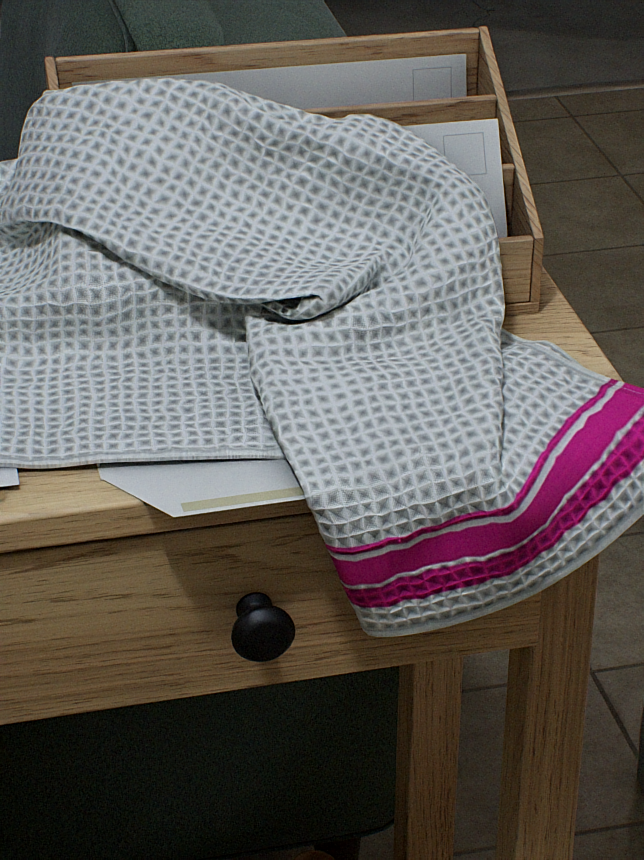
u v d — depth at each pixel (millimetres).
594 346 1199
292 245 1183
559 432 1110
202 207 1184
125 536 1073
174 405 1129
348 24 3769
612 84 3539
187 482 1077
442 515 1076
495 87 1256
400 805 1598
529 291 1222
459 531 1085
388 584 1093
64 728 1636
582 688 1232
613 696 2181
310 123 1186
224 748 1683
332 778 1732
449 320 1155
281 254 1172
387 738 1727
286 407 1100
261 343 1131
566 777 1267
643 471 1114
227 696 1654
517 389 1127
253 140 1190
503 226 1227
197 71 1249
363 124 1195
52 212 1167
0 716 1120
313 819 1752
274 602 1123
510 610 1165
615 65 3615
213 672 1138
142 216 1170
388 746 1732
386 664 1165
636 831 2011
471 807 2037
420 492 1070
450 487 1071
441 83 1282
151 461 1093
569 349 1196
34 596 1084
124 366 1163
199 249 1162
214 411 1124
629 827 2016
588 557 1119
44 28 1718
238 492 1070
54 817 1682
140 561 1088
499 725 2141
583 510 1108
